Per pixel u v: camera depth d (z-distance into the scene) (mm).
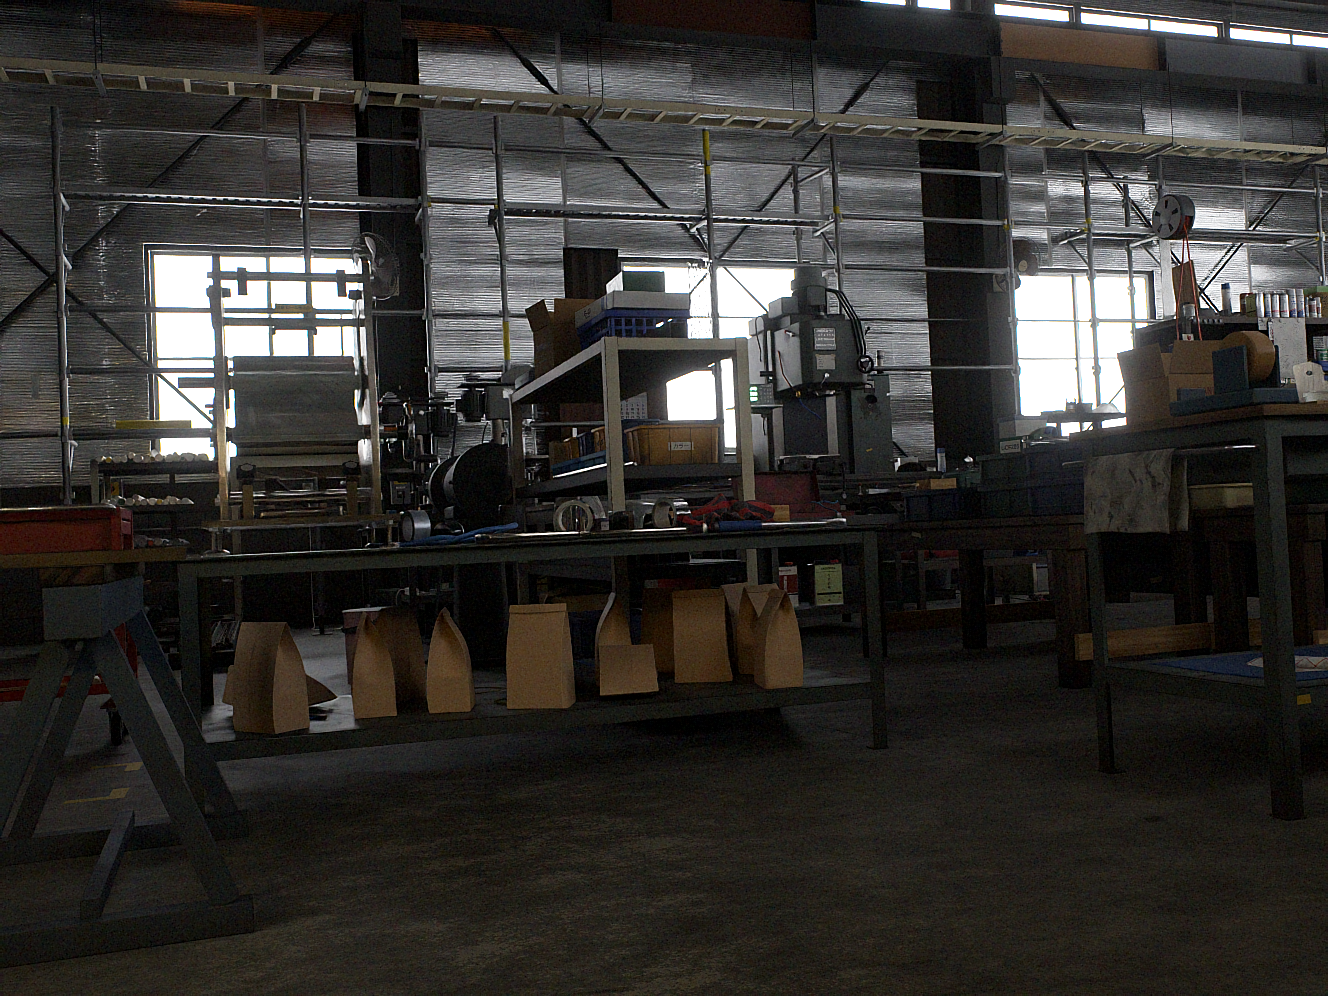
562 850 2489
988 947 1815
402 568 7933
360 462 3524
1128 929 1865
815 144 11516
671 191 11129
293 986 1788
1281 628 2470
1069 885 2098
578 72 10901
